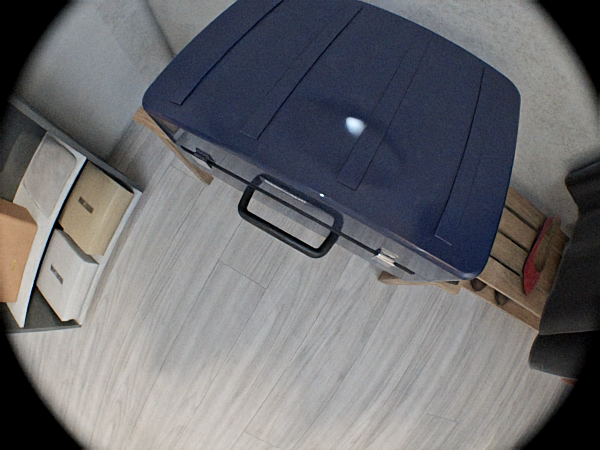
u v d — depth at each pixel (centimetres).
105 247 89.0
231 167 37.6
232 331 91.7
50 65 53.0
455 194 29.2
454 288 47.6
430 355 88.5
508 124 31.8
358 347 90.1
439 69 33.6
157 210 101.2
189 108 32.4
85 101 77.6
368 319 92.2
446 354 88.3
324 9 36.4
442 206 29.3
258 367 88.9
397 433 81.5
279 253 97.5
